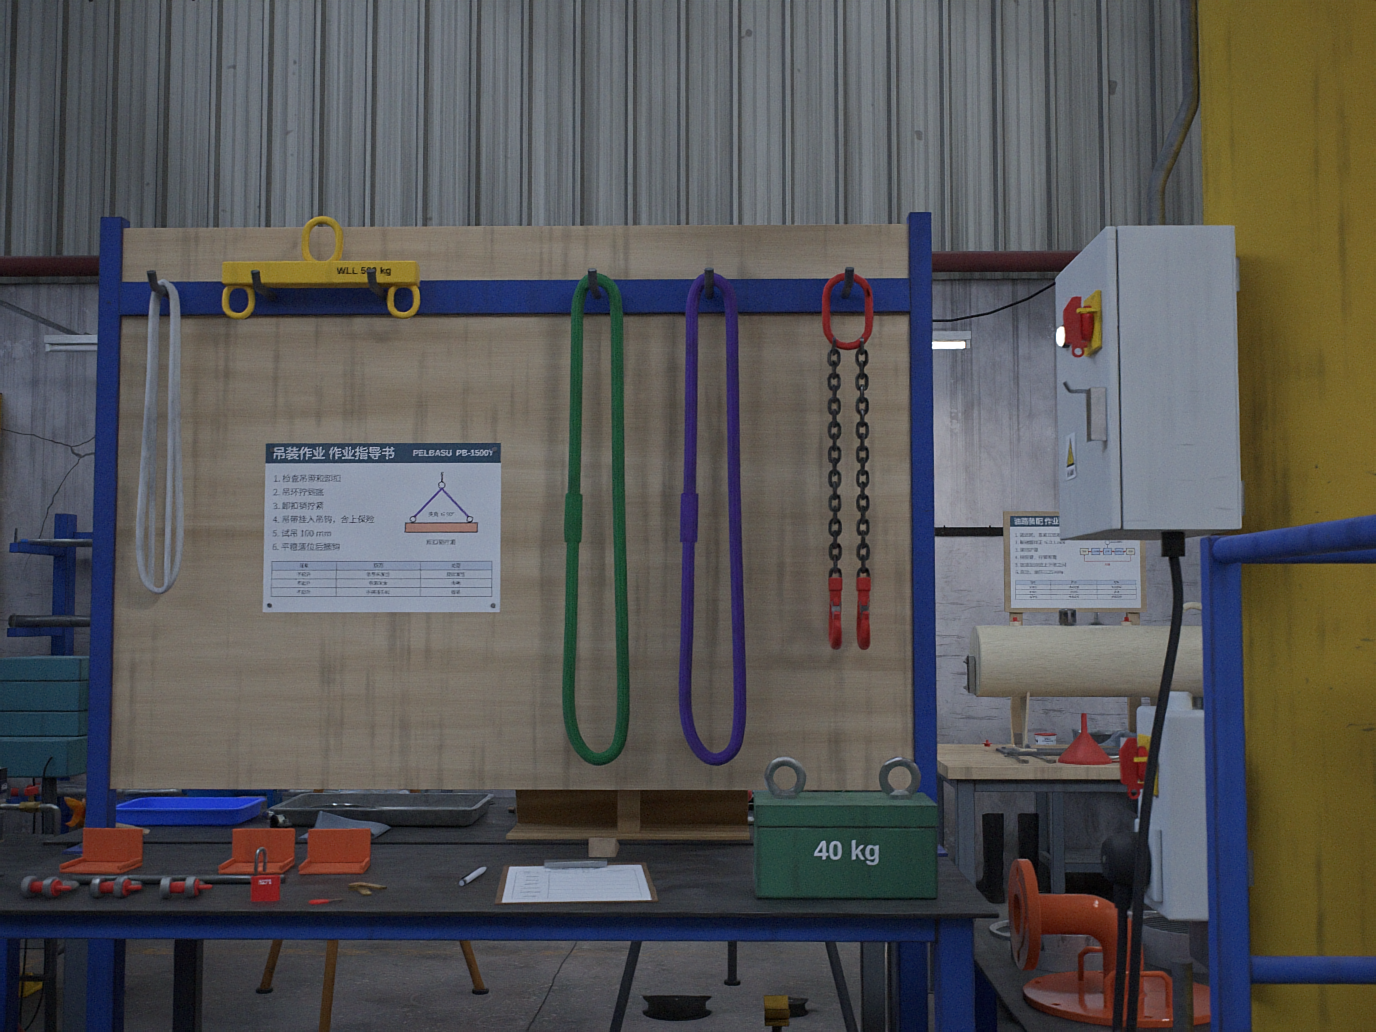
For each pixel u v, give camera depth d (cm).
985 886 641.1
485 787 266.9
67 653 675.4
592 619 268.5
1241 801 140.1
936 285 688.0
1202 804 172.9
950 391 684.8
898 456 269.2
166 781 268.1
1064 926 229.7
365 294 271.8
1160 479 168.6
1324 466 169.7
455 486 270.4
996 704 675.5
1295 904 168.6
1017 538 498.2
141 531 265.3
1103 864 179.4
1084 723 438.1
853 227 272.0
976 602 678.5
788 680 267.1
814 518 268.8
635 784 266.5
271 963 485.4
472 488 270.3
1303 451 170.7
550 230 273.1
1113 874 176.6
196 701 268.9
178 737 268.5
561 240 272.9
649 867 245.4
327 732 268.1
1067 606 496.5
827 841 218.1
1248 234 176.1
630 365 271.2
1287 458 171.5
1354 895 166.2
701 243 272.4
